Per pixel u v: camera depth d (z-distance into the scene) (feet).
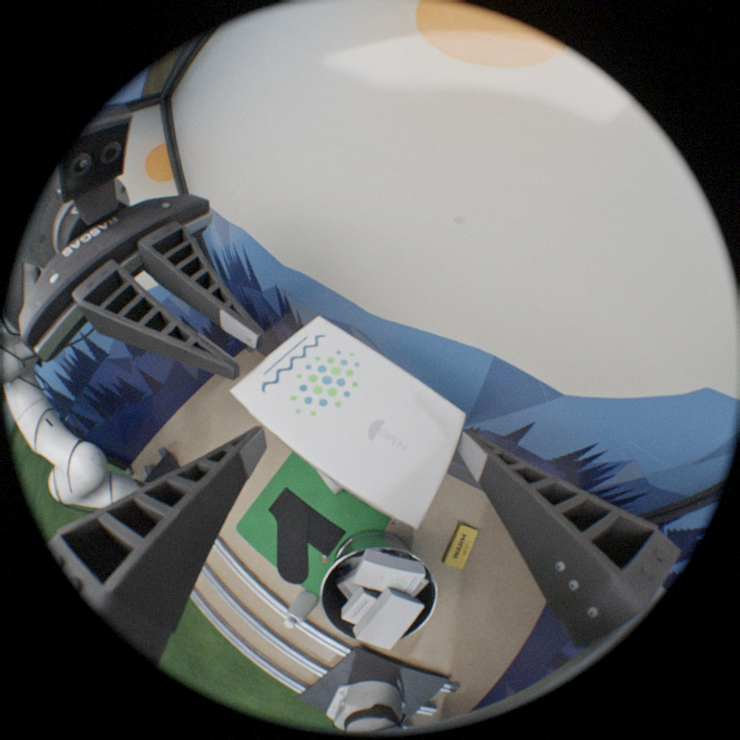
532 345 0.644
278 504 1.631
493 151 0.327
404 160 0.469
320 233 0.858
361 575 0.764
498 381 0.847
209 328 2.271
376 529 1.535
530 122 0.211
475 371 0.894
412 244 0.676
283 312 1.587
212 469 0.179
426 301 0.812
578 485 0.874
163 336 0.211
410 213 0.597
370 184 0.584
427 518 1.608
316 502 1.689
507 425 0.980
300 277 1.164
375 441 0.282
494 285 0.604
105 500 0.628
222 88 0.338
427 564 1.324
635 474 0.518
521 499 0.170
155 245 0.229
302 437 0.265
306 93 0.360
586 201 0.266
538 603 0.829
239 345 2.827
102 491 0.645
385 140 0.440
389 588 0.724
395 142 0.433
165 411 2.007
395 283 0.838
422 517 0.235
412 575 0.740
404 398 0.332
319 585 1.180
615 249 0.281
